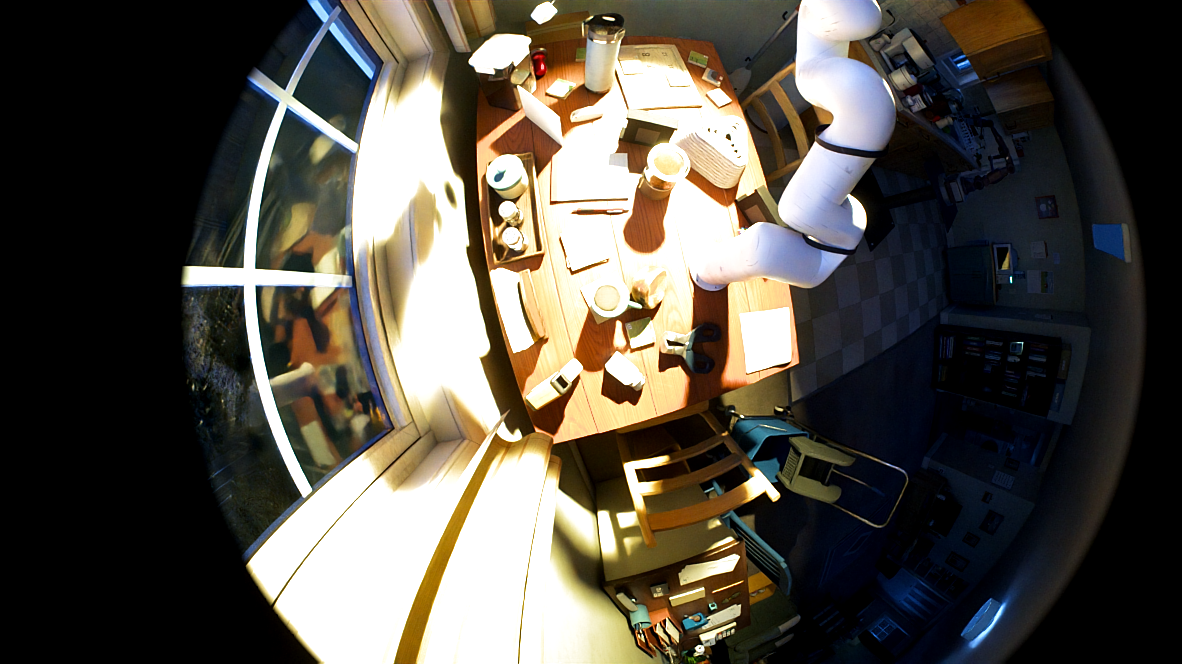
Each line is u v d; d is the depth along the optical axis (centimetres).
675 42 62.2
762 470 138.0
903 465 248.2
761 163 154.7
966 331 192.2
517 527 22.7
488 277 75.7
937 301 235.7
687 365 71.6
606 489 136.2
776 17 76.0
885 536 279.2
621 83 59.0
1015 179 106.6
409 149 31.6
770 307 76.9
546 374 62.6
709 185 69.3
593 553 87.6
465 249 60.1
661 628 72.3
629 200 64.3
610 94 59.8
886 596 276.7
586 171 60.1
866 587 324.6
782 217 38.3
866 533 247.3
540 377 62.2
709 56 65.7
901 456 241.4
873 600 273.7
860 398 197.4
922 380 235.7
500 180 48.4
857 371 192.4
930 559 220.7
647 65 60.7
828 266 42.4
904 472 78.6
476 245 68.5
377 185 28.5
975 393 182.5
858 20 12.3
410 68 26.6
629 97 60.0
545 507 32.5
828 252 41.7
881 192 189.1
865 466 214.9
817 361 177.7
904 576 251.2
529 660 9.1
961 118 102.1
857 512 226.7
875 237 187.4
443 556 16.0
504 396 67.5
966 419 306.1
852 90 18.4
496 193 54.8
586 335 64.4
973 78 58.3
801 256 41.5
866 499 228.1
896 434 227.9
